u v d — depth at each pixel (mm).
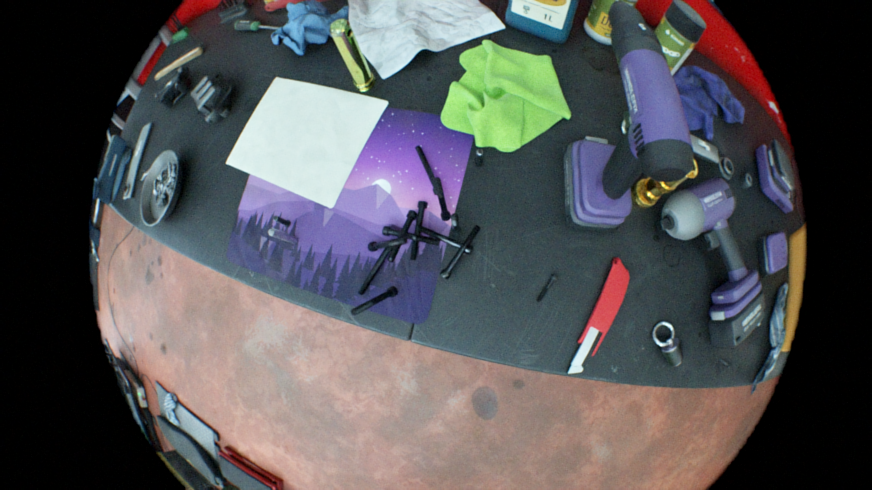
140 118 522
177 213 451
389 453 1158
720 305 350
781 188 344
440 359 1217
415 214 411
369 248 406
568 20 398
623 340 382
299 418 1197
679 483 997
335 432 1182
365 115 449
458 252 395
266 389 1223
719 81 377
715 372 358
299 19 410
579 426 1136
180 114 493
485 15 467
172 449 1148
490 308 400
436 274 409
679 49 311
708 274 387
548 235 410
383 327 402
